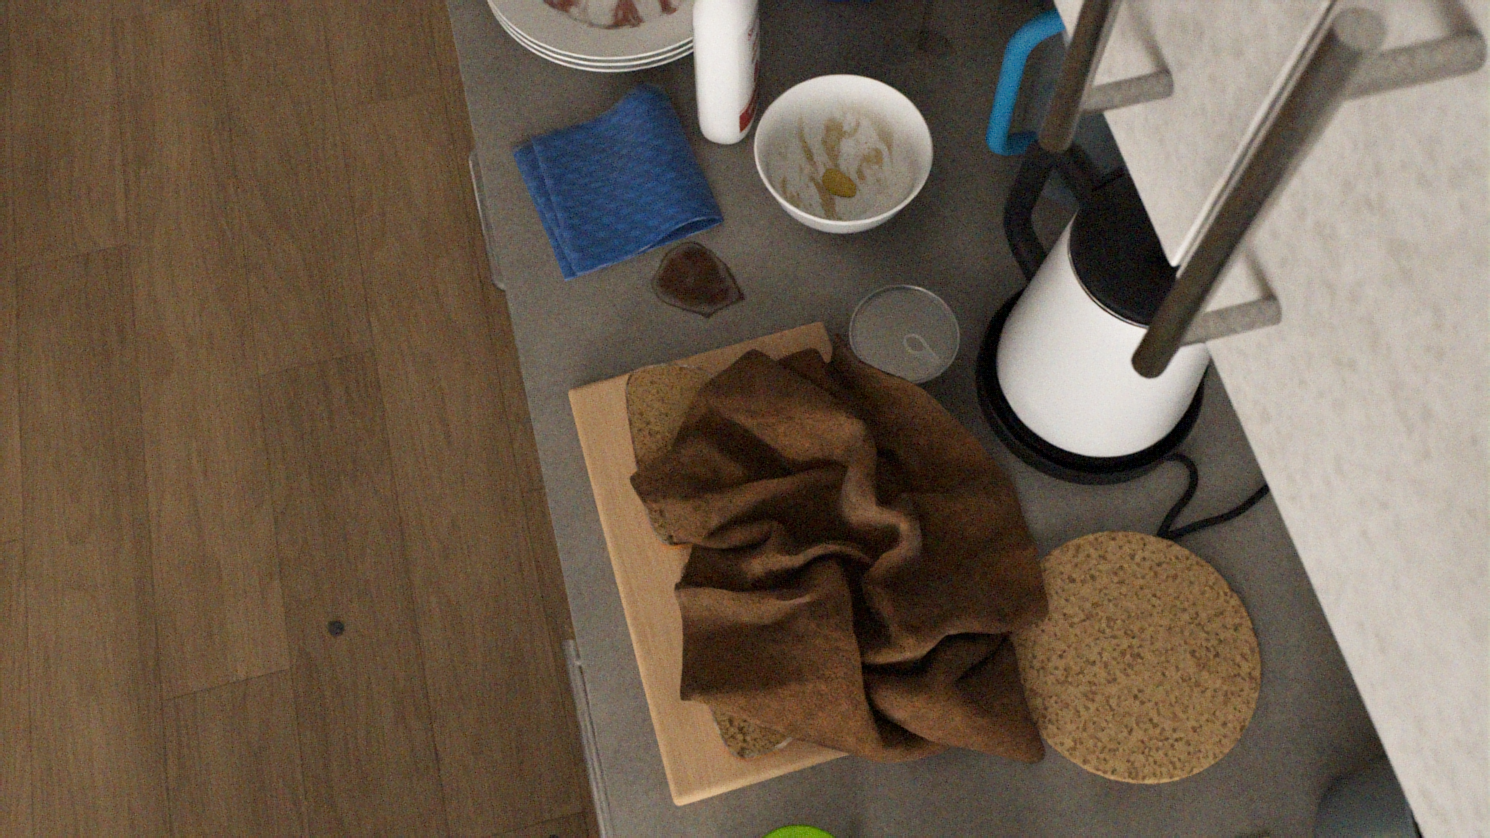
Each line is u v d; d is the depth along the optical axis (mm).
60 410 2074
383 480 2016
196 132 2283
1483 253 315
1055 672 961
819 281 1106
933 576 983
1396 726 406
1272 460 445
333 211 2213
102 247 2193
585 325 1093
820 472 991
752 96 1125
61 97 2319
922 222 1127
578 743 1851
